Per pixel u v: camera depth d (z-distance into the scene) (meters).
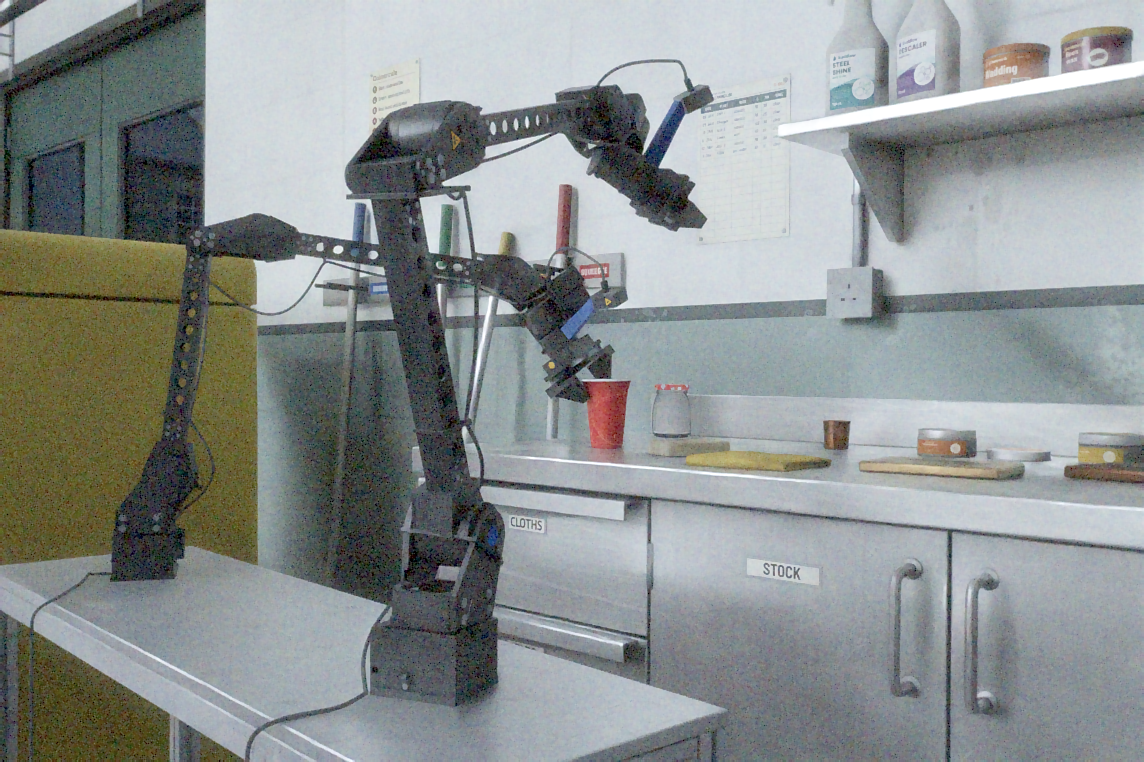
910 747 1.177
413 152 1.035
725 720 1.014
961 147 1.755
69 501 2.266
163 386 2.401
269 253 1.658
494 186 2.519
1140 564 1.020
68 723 2.261
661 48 2.179
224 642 1.253
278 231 1.660
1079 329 1.630
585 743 0.920
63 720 2.254
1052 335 1.657
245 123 3.280
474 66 2.567
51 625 1.465
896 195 1.800
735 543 1.334
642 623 1.436
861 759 1.217
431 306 1.027
